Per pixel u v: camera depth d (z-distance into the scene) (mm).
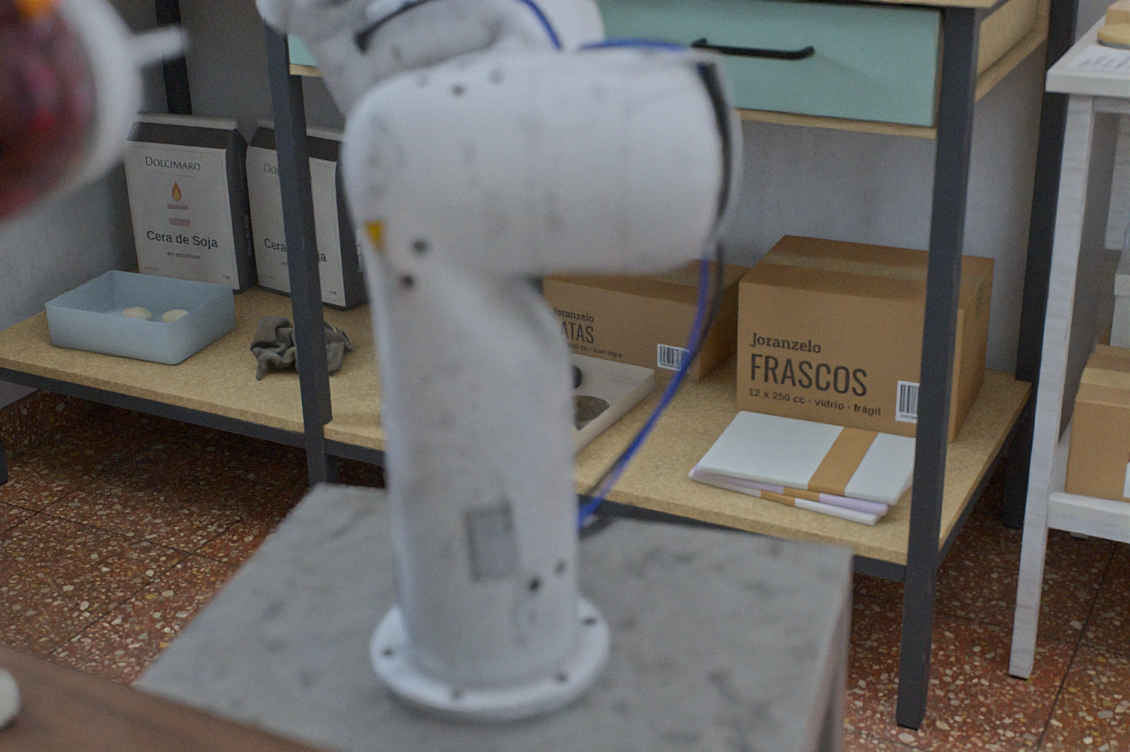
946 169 1639
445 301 723
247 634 875
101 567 2320
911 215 2308
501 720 795
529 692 802
